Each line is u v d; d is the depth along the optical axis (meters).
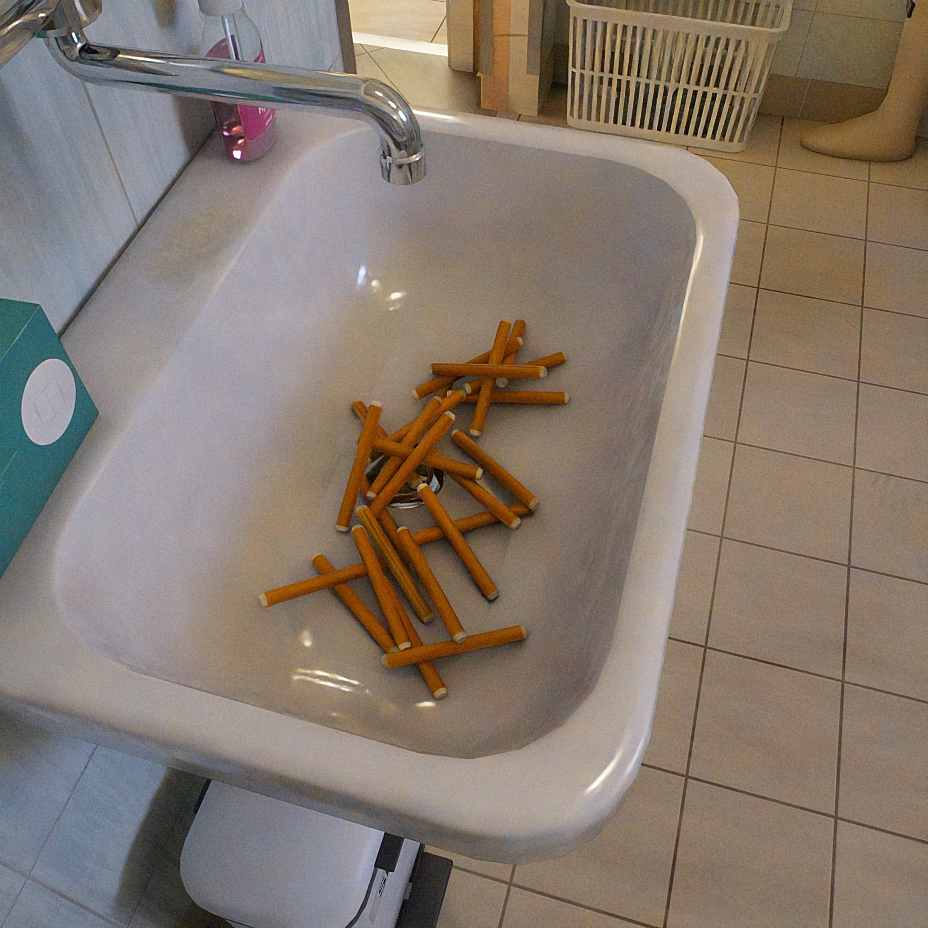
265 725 0.458
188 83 0.463
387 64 2.315
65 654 0.481
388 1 2.496
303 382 0.738
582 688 0.490
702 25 1.859
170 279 0.647
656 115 2.053
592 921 1.163
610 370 0.749
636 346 0.733
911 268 1.852
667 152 0.723
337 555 0.674
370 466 0.719
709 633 1.392
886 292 1.813
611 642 0.486
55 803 0.752
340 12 0.953
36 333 0.500
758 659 1.366
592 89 2.207
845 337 1.744
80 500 0.541
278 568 0.666
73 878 0.809
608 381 0.741
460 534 0.660
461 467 0.683
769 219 1.946
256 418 0.694
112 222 0.655
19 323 0.491
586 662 0.517
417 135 0.459
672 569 0.505
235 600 0.647
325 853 0.860
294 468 0.712
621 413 0.691
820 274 1.846
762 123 2.145
